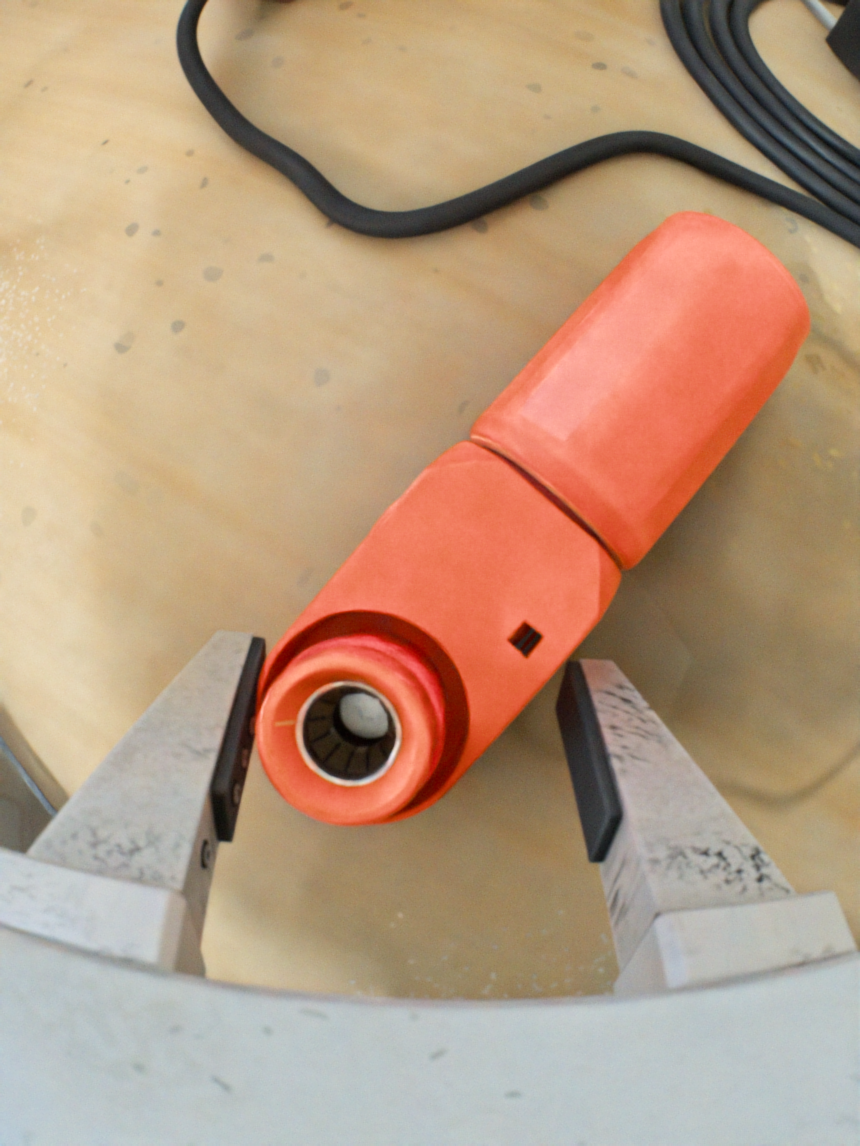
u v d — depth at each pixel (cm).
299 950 12.7
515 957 12.8
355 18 14.6
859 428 13.9
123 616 13.2
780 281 10.3
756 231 14.2
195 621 13.2
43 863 6.4
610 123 14.4
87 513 13.3
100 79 14.3
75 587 13.2
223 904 12.7
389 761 9.2
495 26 14.6
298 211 14.0
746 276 10.2
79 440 13.5
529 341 13.8
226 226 13.9
